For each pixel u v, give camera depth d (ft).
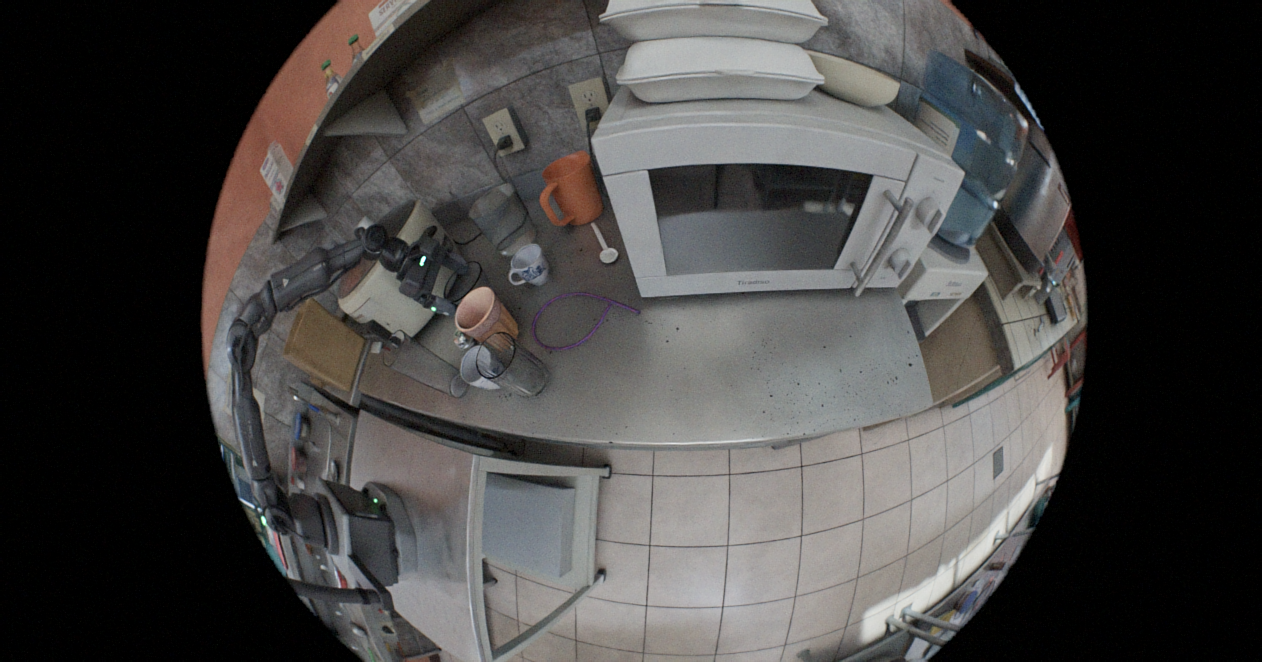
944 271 1.029
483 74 1.204
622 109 0.784
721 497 3.191
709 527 2.993
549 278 1.646
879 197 0.704
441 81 1.137
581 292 1.515
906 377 0.934
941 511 1.809
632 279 1.519
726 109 0.663
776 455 3.330
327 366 1.299
